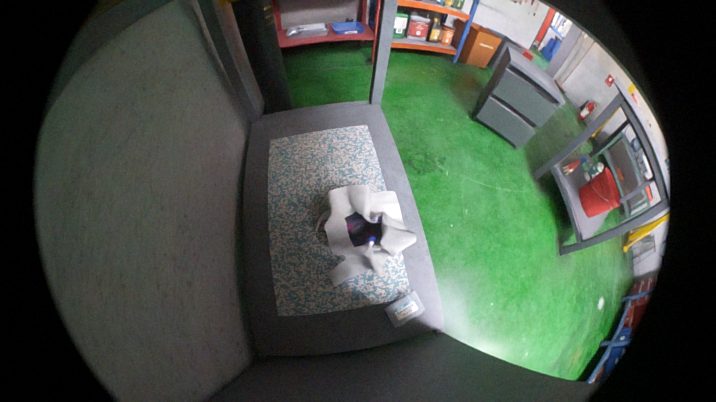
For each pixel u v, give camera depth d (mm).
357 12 1195
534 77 540
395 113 1009
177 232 291
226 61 450
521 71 593
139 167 201
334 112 754
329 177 625
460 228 742
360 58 1282
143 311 140
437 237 726
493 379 145
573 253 649
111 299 87
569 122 1281
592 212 521
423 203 787
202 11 263
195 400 120
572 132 1195
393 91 1099
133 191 185
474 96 1156
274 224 554
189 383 140
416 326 437
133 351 77
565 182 663
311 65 1226
